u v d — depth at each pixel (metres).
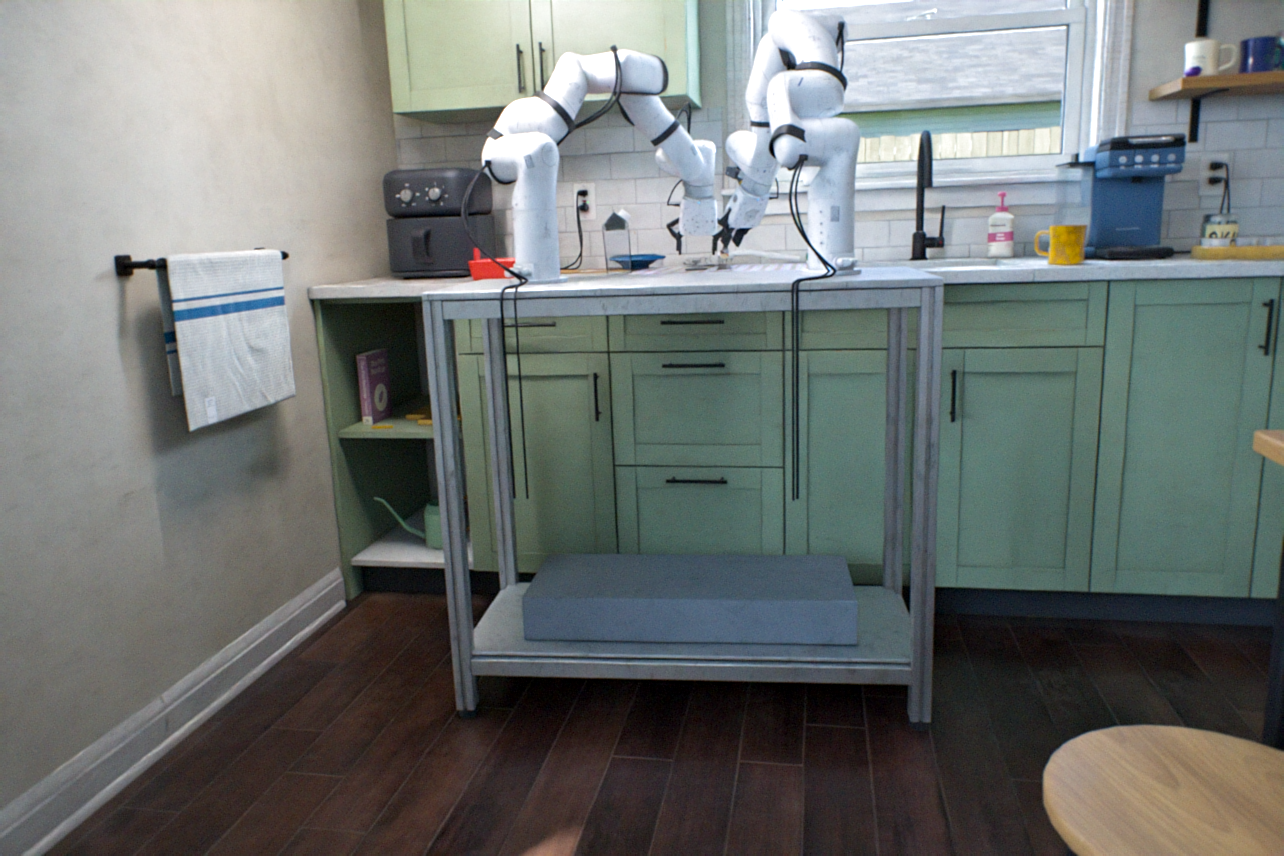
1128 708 1.979
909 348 2.397
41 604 1.664
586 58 2.103
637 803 1.717
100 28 1.797
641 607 2.021
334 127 2.666
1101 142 2.366
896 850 1.563
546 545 2.583
